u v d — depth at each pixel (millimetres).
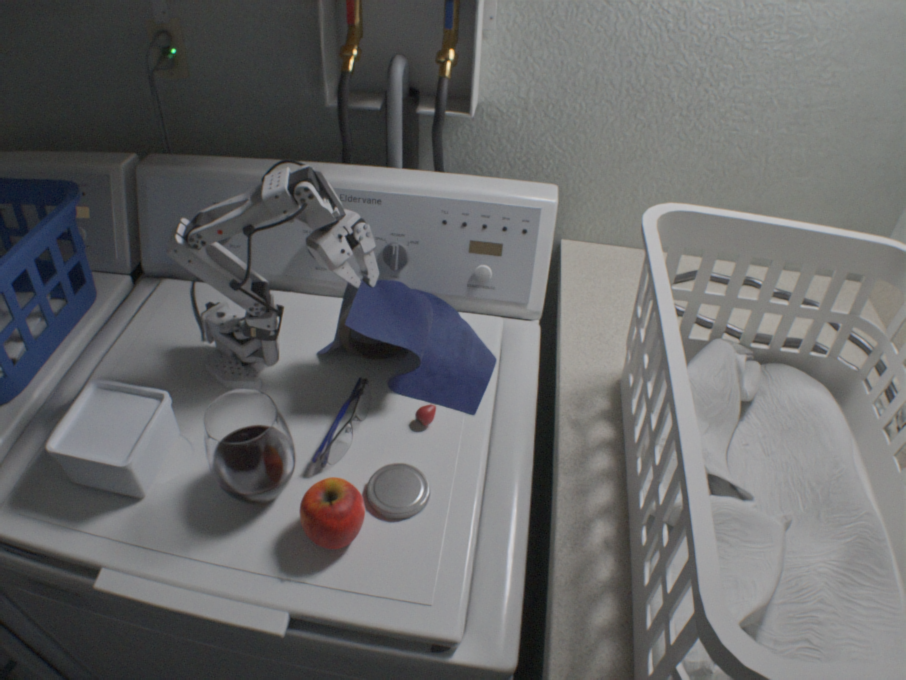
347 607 607
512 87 983
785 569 632
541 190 914
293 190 664
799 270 1112
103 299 996
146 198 985
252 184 949
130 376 835
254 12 956
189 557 638
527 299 957
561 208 1119
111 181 981
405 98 960
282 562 640
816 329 815
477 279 952
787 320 815
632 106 969
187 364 856
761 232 743
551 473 1010
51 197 910
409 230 943
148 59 963
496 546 686
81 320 955
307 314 941
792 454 736
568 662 589
